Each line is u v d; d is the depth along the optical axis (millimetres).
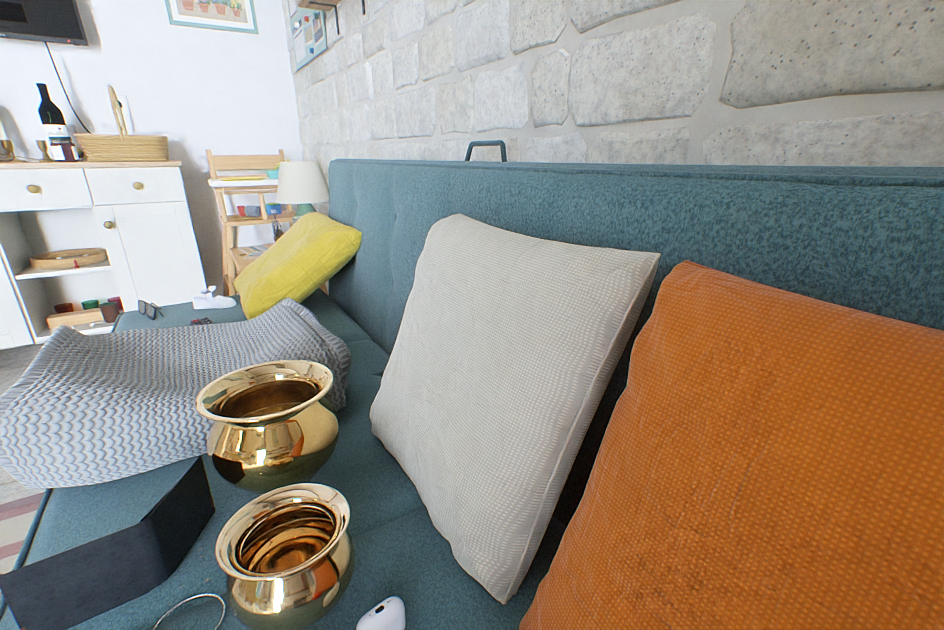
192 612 484
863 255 340
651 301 498
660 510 321
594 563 359
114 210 1991
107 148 1974
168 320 1328
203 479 587
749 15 533
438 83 1185
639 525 333
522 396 471
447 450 526
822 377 262
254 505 472
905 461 230
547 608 393
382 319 1226
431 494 537
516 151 952
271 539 504
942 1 402
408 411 631
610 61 705
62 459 619
